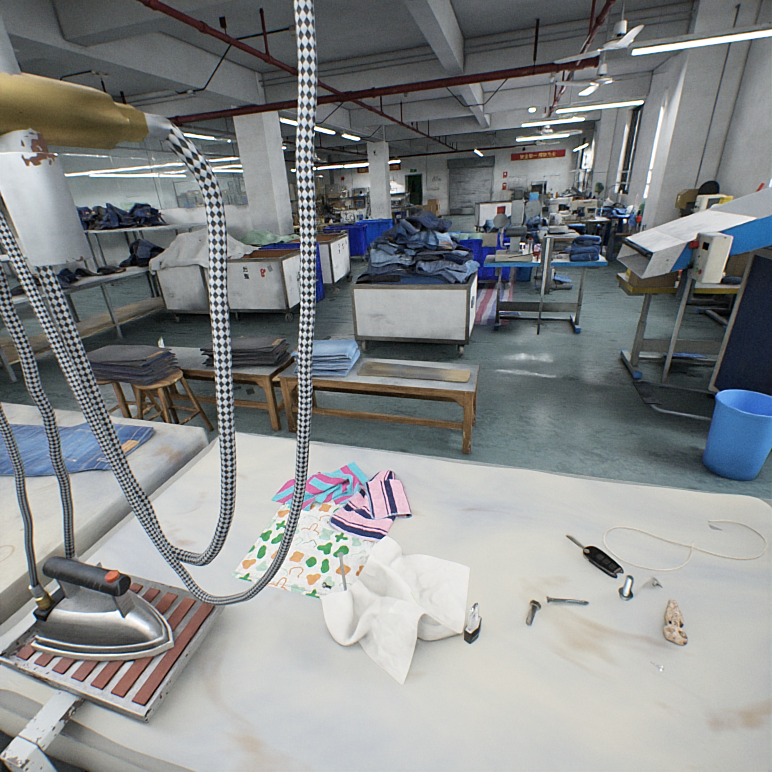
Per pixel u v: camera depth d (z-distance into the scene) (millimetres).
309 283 257
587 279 6610
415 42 6118
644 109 9285
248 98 6842
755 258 2562
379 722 595
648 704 595
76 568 637
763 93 4768
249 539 928
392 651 650
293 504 348
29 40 3788
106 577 610
